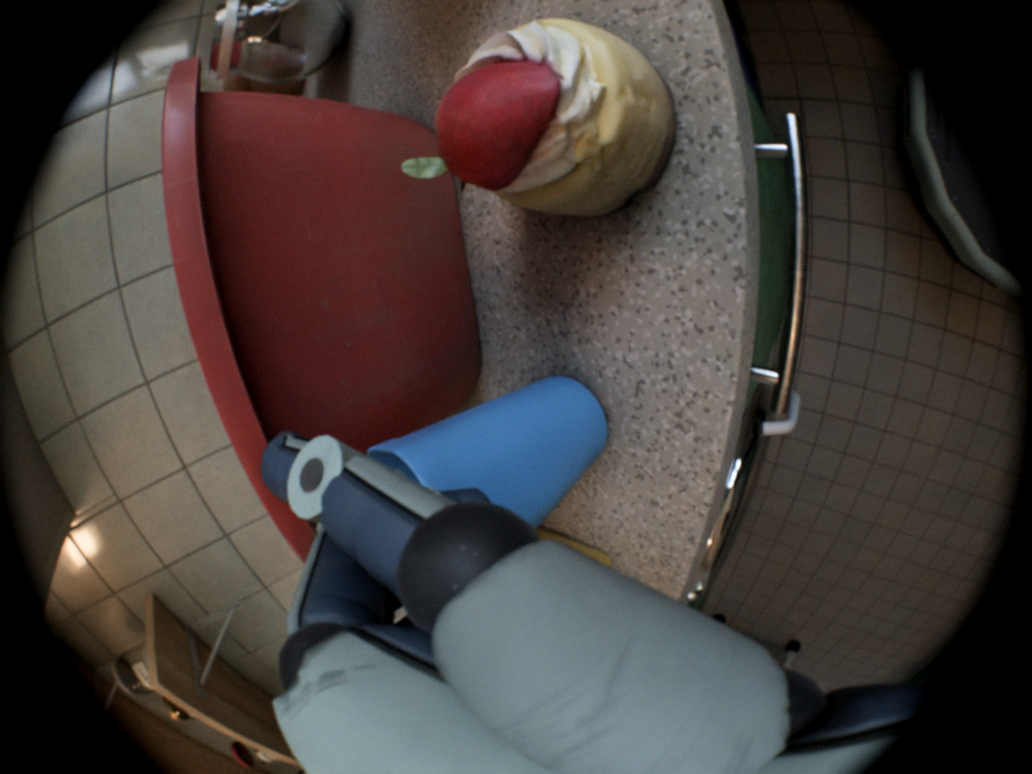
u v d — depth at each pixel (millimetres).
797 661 947
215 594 458
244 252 108
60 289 208
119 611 294
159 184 293
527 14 107
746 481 428
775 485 919
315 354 141
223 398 98
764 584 1028
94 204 218
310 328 137
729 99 79
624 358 156
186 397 406
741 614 1142
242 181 99
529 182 102
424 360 190
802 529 871
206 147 83
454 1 125
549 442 143
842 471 733
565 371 185
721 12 71
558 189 105
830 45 330
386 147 149
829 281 634
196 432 425
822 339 698
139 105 209
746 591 1099
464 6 123
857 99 366
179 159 67
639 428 163
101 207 230
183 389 401
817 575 846
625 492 184
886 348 561
